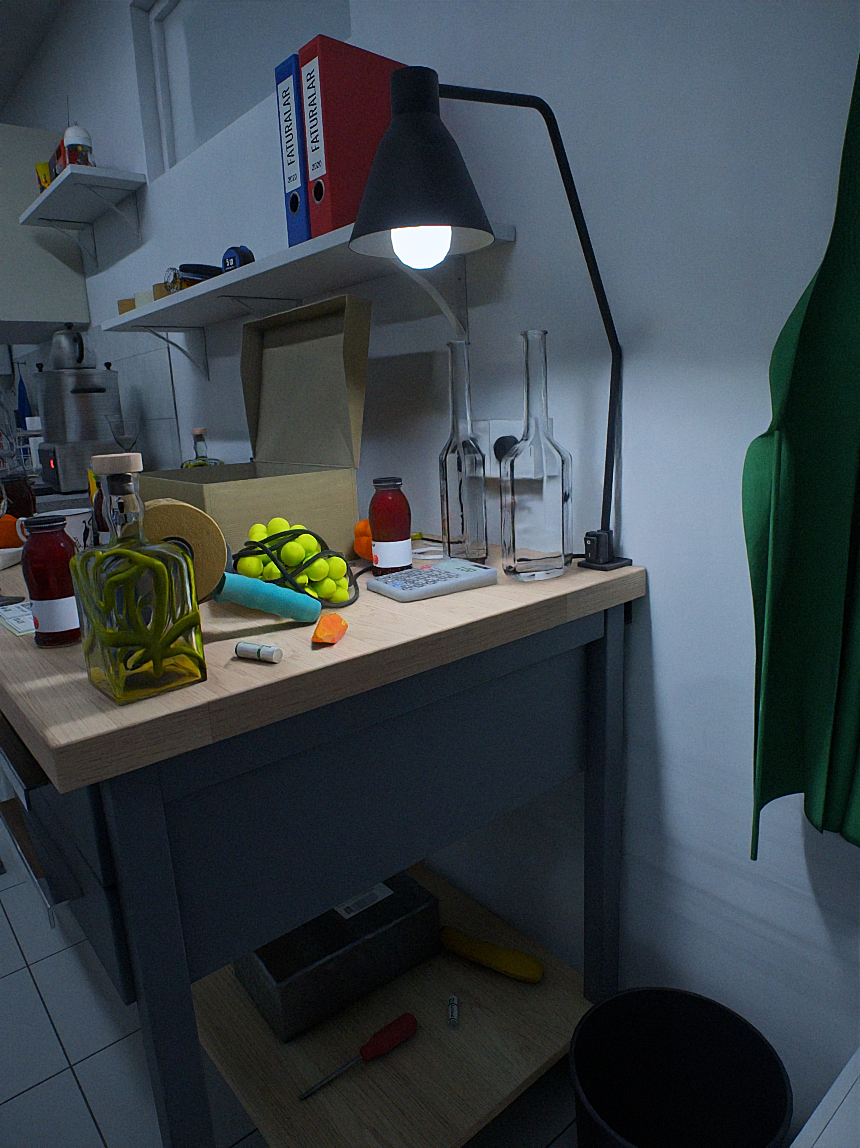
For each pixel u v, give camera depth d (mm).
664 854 1065
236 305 1559
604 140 933
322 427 1192
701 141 838
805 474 768
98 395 2131
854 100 651
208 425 1993
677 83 846
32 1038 1342
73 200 2145
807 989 926
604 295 930
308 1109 990
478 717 900
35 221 2341
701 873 1021
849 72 712
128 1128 1160
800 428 755
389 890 1271
